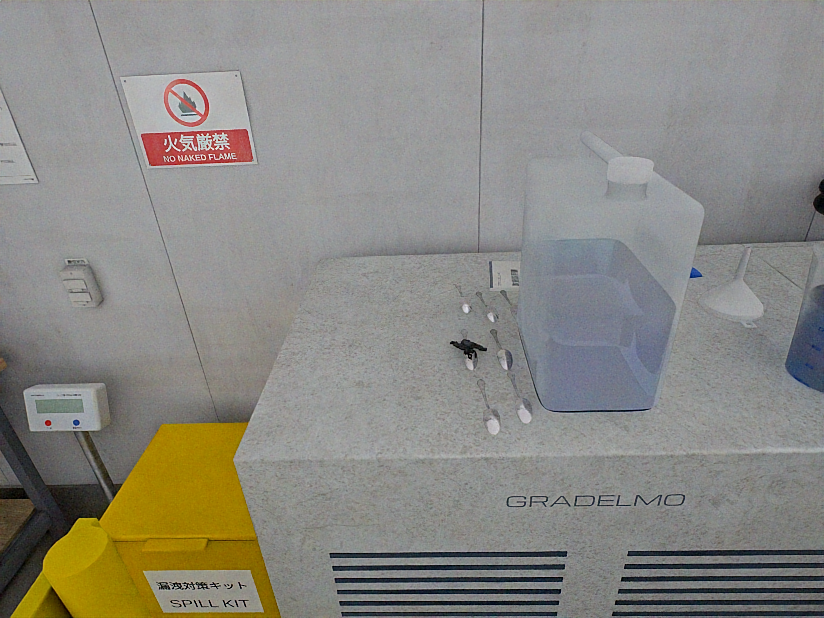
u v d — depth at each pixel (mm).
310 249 1545
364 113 1348
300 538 890
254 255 1560
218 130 1375
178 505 1443
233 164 1419
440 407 880
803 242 1389
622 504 827
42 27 1267
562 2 1213
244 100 1335
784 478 789
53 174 1451
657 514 837
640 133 1356
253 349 1733
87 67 1310
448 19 1237
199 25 1256
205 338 1716
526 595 956
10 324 1708
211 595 1512
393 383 944
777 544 866
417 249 1537
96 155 1421
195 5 1235
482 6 1223
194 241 1542
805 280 1206
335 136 1379
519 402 854
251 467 806
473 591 951
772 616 970
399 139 1379
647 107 1324
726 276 1242
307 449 809
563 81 1298
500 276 1283
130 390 1836
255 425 863
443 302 1197
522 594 955
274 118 1360
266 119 1362
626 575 919
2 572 1781
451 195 1452
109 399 1859
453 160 1403
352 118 1355
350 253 1549
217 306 1653
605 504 828
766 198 1433
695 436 794
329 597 975
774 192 1425
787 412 830
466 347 991
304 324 1141
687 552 880
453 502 835
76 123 1380
